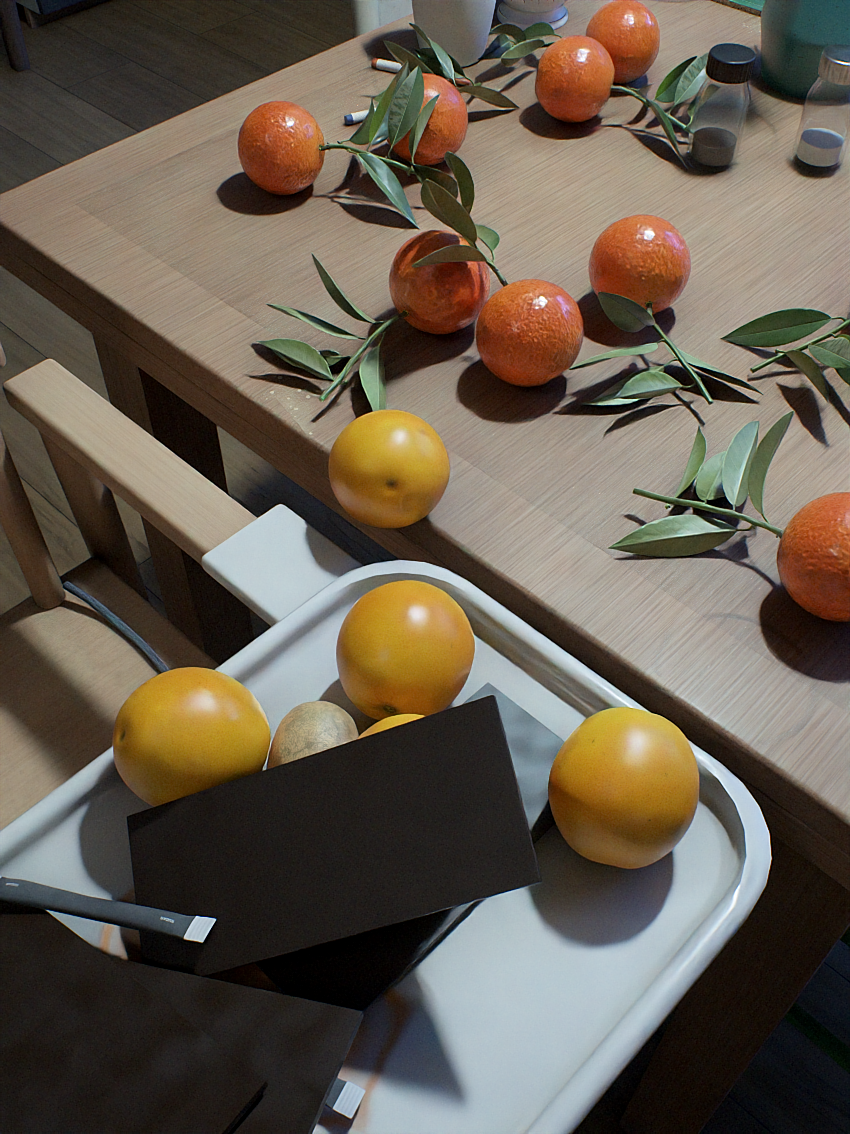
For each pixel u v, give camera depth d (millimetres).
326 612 579
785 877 660
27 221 824
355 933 428
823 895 643
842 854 531
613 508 638
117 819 511
